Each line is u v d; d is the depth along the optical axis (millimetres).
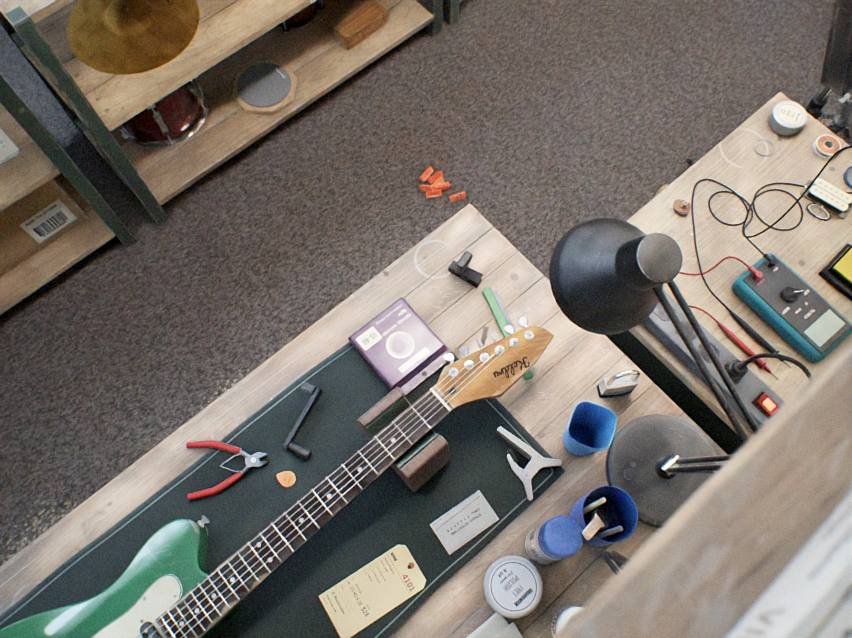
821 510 226
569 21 2539
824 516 225
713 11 2557
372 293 1169
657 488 1035
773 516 225
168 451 1073
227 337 2098
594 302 764
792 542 222
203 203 2263
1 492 1933
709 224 1218
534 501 1048
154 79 1859
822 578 191
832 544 203
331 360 1123
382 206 2260
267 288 2156
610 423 1011
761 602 211
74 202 2114
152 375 2055
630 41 2506
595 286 754
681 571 219
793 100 2415
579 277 764
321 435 1079
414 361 1105
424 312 1157
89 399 2028
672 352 1127
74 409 2018
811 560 206
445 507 1041
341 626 981
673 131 2368
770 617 196
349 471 978
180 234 2222
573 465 1067
